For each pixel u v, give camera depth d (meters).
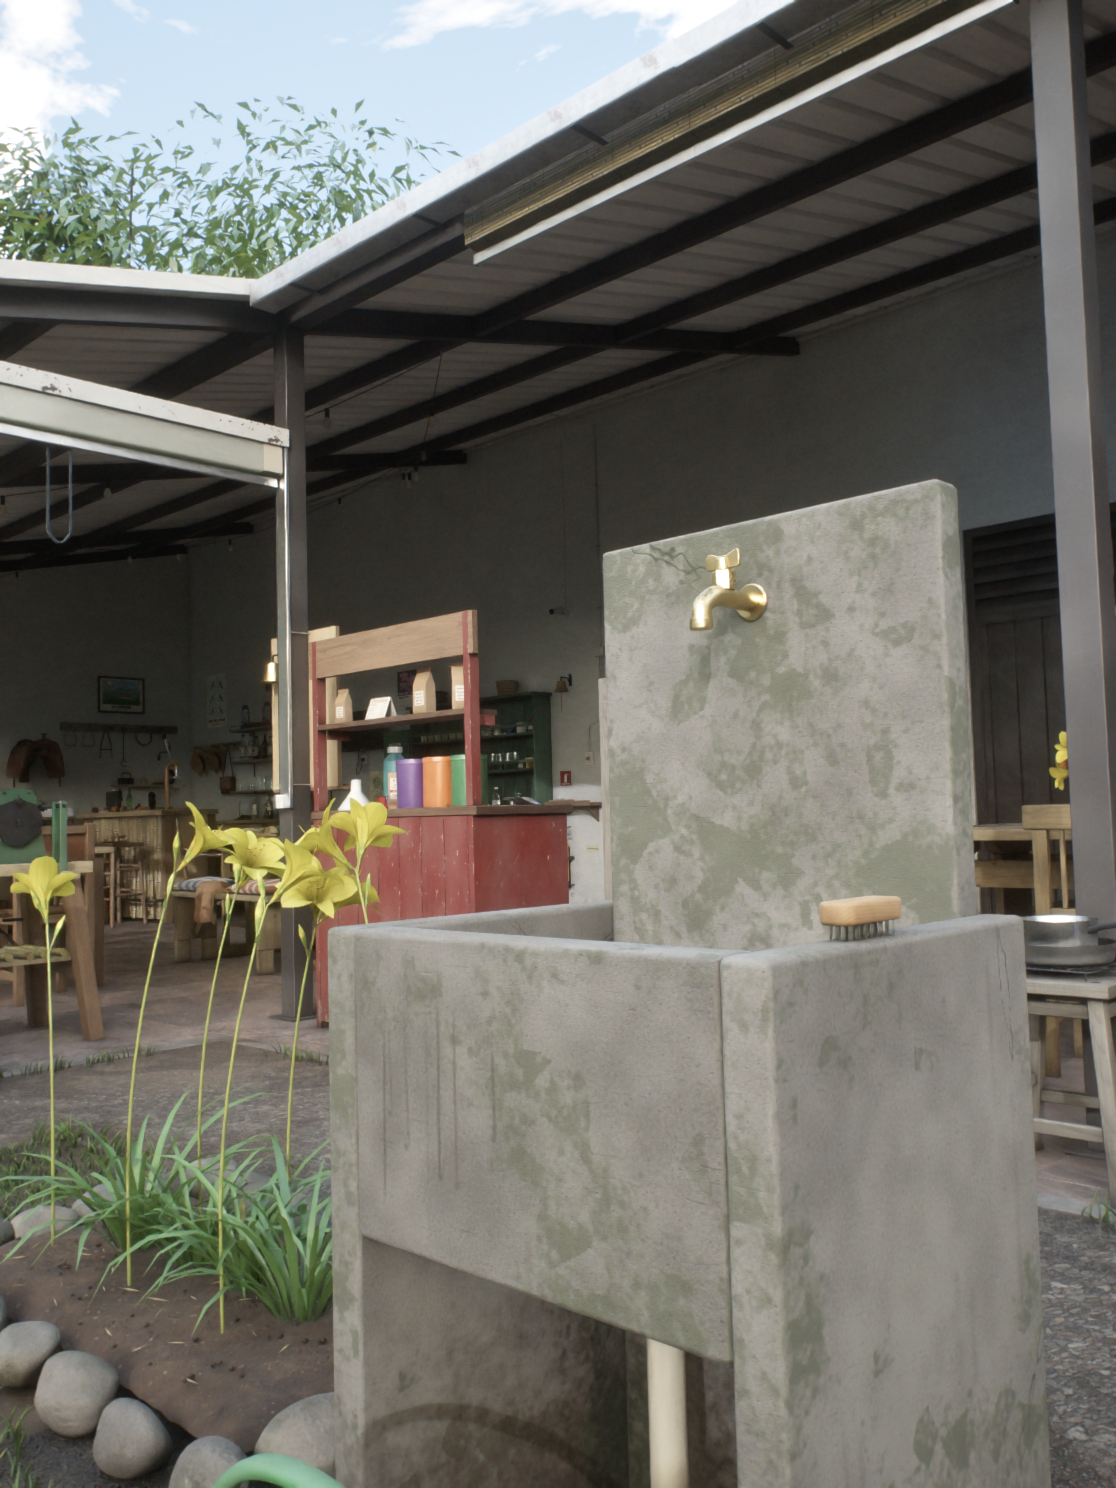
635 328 7.166
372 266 5.145
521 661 10.574
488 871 4.579
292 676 5.500
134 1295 2.092
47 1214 2.488
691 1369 1.502
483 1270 1.164
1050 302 3.148
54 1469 1.667
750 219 5.265
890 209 5.926
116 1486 1.620
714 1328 0.977
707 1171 0.986
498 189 4.382
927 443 7.996
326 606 12.582
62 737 13.311
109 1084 4.149
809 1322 0.960
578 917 1.570
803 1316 0.955
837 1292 0.990
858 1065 1.033
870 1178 1.036
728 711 1.488
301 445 5.611
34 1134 3.415
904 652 1.328
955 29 3.315
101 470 8.647
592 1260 1.069
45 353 5.721
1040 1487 1.223
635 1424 1.561
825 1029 1.002
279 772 5.529
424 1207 1.226
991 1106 1.199
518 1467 1.441
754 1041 0.958
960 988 1.169
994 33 4.054
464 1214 1.185
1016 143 5.252
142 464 8.871
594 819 9.939
